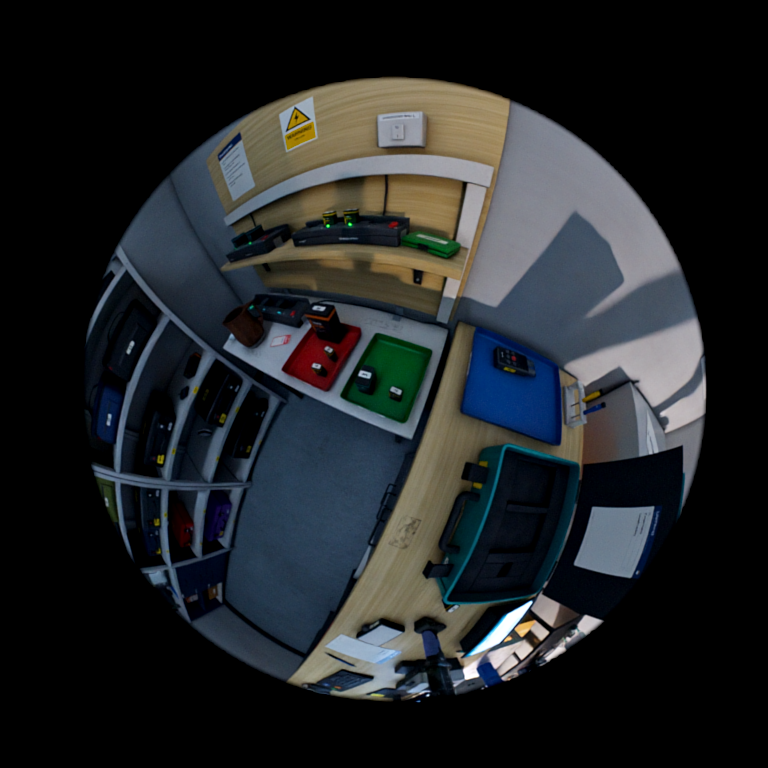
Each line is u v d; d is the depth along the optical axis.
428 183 0.192
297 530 0.961
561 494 0.252
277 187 0.193
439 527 0.307
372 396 0.492
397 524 0.313
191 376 0.529
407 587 0.238
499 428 0.395
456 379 0.450
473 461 0.366
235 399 0.872
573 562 0.109
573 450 0.351
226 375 0.771
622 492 0.098
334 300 0.670
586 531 0.134
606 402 0.378
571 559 0.120
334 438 1.276
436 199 0.225
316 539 0.944
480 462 0.345
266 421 1.198
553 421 0.390
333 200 0.269
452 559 0.234
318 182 0.200
